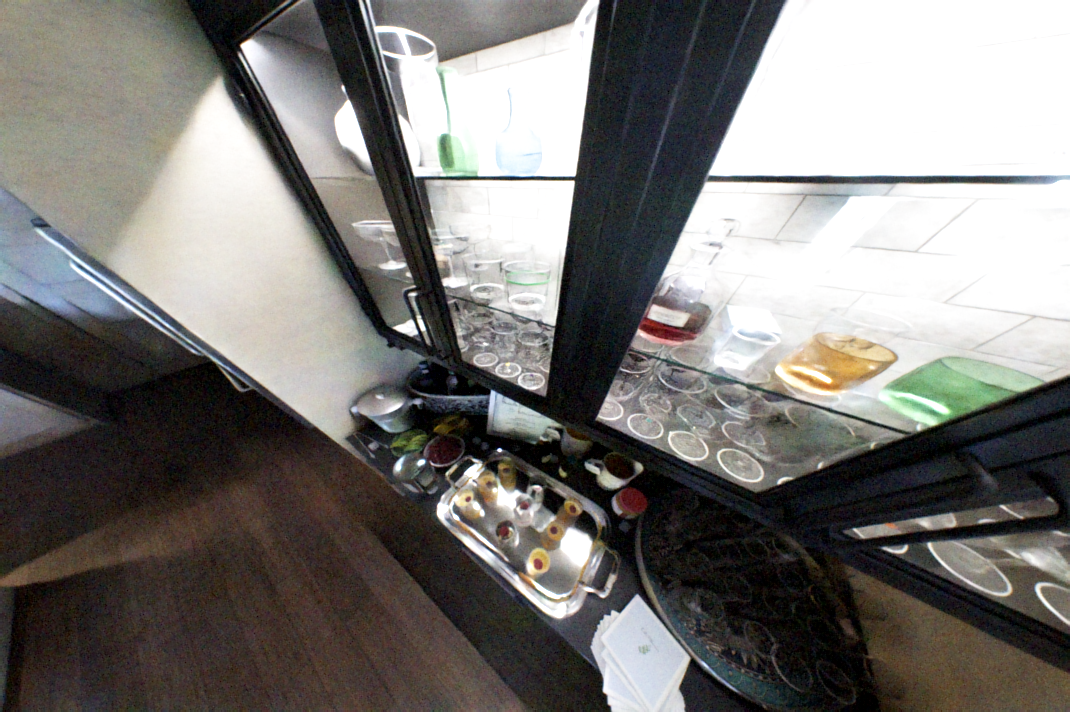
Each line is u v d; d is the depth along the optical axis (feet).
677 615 1.894
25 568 3.946
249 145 1.570
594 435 1.676
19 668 3.143
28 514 4.577
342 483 5.153
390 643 3.369
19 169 1.119
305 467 5.428
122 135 1.257
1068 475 0.603
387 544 4.294
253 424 6.363
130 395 7.138
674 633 1.770
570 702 3.007
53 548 4.165
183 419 6.456
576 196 0.830
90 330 6.499
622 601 1.969
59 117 1.132
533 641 3.406
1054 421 0.564
